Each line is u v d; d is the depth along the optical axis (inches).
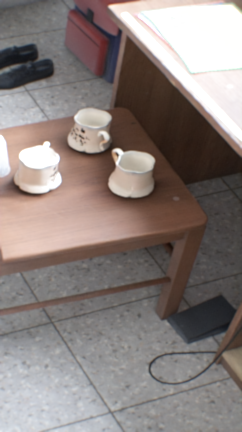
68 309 87.27
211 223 96.60
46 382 81.33
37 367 82.37
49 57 113.87
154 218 73.67
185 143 93.37
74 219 72.86
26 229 71.69
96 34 105.85
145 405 80.53
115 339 85.31
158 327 86.70
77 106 107.75
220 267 92.52
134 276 90.78
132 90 82.98
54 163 71.97
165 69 69.10
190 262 78.98
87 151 77.46
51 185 73.79
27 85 109.70
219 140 95.20
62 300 78.85
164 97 85.60
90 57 108.94
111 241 71.84
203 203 98.52
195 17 73.79
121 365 83.33
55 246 70.75
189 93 67.14
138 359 83.95
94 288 89.30
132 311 87.76
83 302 88.00
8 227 71.67
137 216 73.66
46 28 118.16
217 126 65.24
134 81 81.99
